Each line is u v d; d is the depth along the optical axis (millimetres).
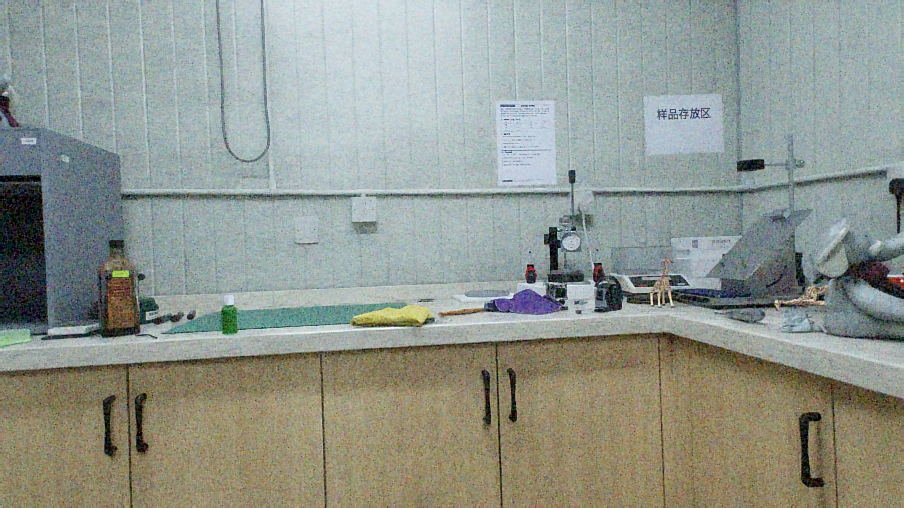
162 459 1261
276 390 1292
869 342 953
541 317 1387
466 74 2011
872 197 1604
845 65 1680
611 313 1421
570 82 2063
